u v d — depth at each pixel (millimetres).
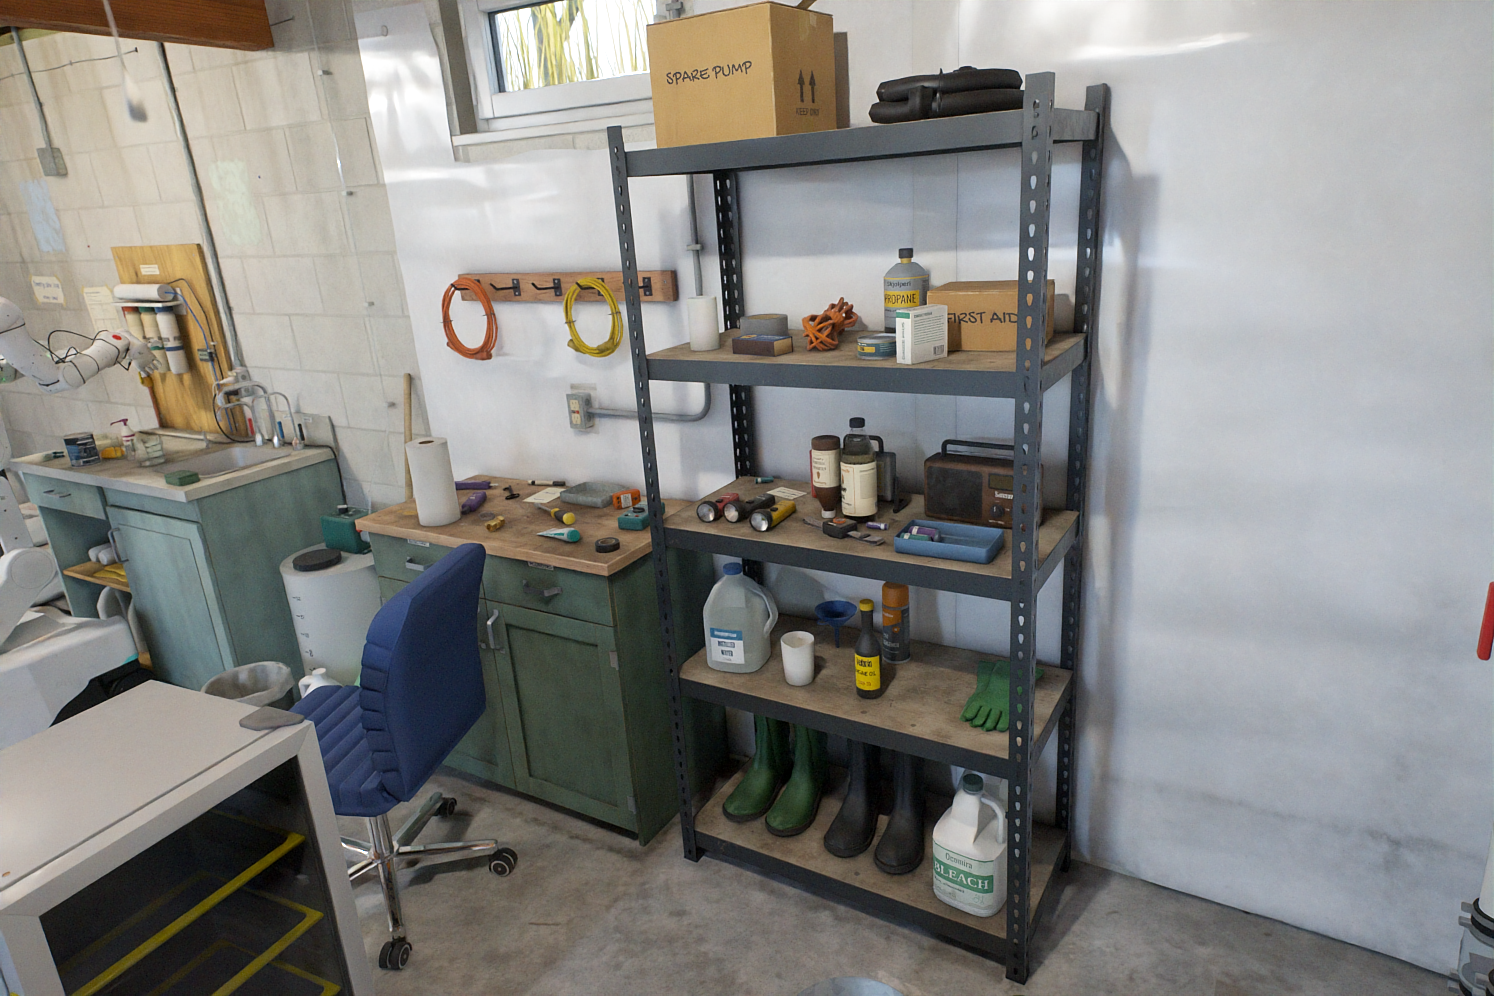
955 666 2302
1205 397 1936
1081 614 2215
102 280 3994
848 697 2197
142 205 3687
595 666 2453
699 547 2183
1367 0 1629
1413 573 1843
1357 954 2109
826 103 2009
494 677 2675
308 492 3449
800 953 2196
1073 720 2270
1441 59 1605
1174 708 2166
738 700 2265
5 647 3384
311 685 3040
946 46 1986
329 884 1728
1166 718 2185
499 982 2181
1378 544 1860
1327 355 1810
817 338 2052
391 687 2055
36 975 1312
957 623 2385
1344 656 1954
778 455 2517
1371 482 1833
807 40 1917
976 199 2052
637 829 2552
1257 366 1875
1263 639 2023
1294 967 2083
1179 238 1874
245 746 1608
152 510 3279
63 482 3512
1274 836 2137
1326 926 2125
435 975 2216
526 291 2765
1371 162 1690
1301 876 2135
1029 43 1908
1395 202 1691
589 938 2286
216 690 3070
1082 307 2007
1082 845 2399
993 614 2331
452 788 2911
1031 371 1661
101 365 3333
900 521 2142
